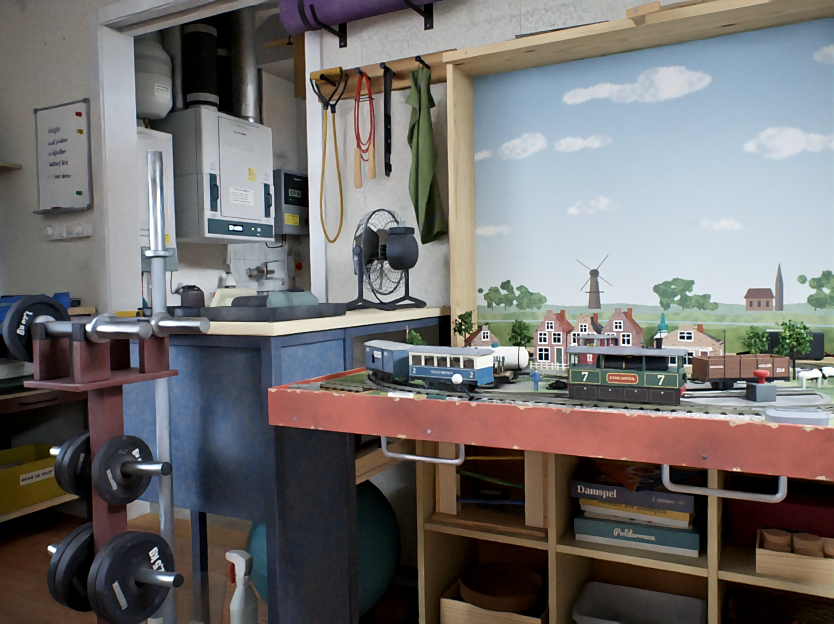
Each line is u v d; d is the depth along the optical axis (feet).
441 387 3.913
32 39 9.706
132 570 4.082
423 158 6.601
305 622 4.703
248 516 4.543
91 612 6.777
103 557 4.006
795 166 5.408
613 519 5.206
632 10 5.191
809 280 5.397
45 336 4.054
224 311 4.623
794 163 5.410
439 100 6.825
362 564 5.851
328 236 7.513
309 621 4.743
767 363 3.564
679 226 5.824
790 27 5.383
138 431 4.998
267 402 4.380
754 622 5.498
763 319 5.559
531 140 6.390
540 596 5.668
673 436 2.987
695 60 5.710
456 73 6.288
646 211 5.943
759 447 2.832
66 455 4.139
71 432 9.684
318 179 7.494
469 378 3.647
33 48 9.705
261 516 4.491
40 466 8.676
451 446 5.762
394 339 7.183
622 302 6.070
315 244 7.550
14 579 7.585
